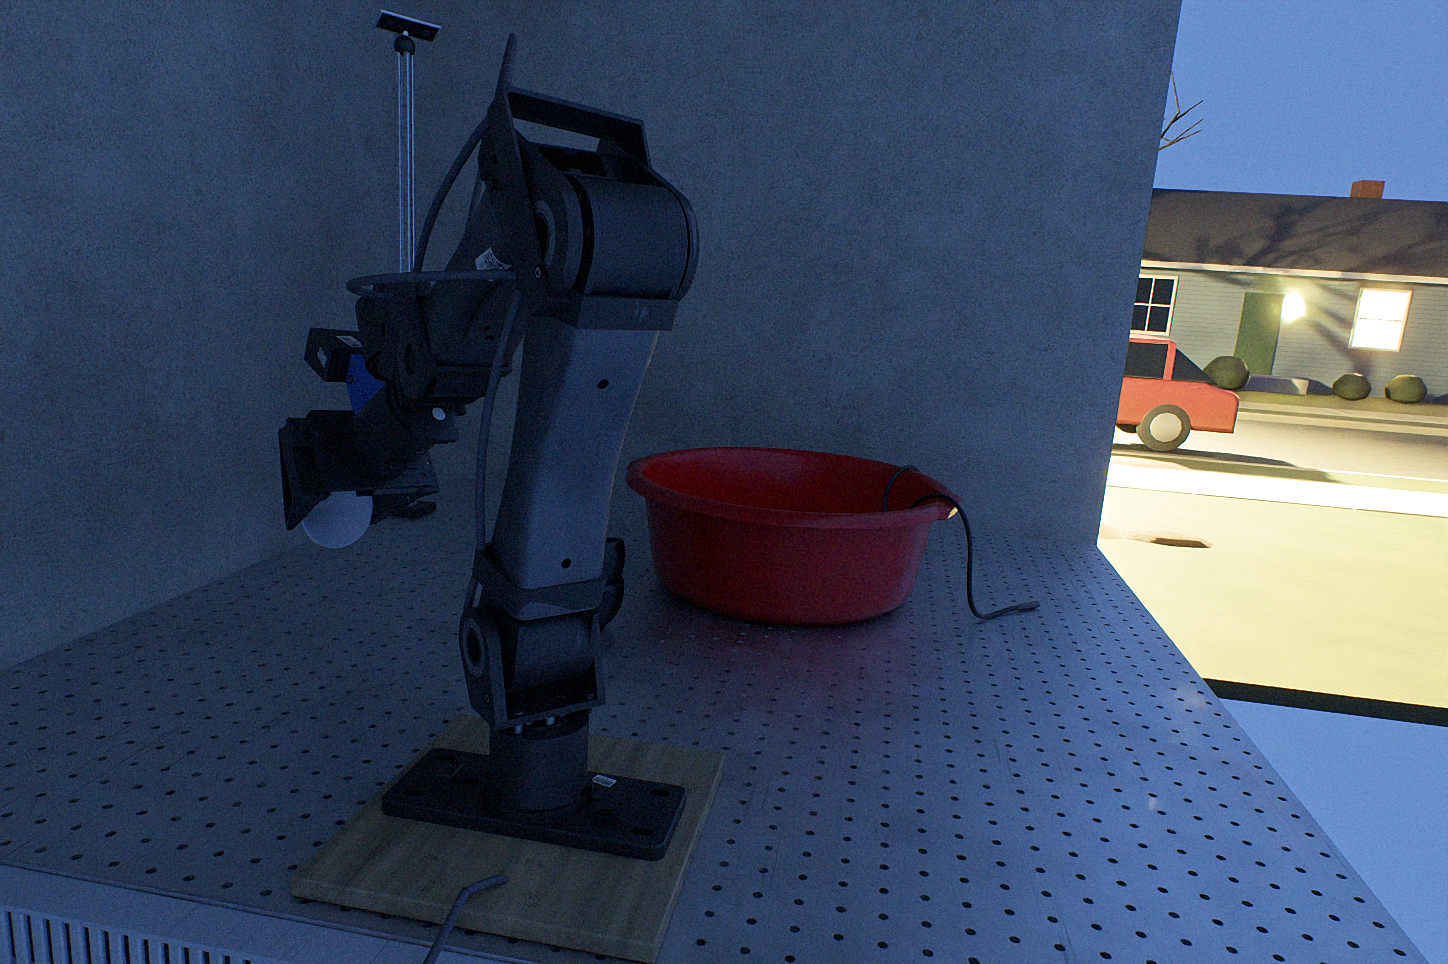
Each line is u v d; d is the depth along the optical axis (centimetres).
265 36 127.2
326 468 77.6
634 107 154.2
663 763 69.1
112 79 103.5
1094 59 140.9
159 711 74.6
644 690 84.1
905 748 76.6
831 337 156.0
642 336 50.7
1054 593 120.1
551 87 155.9
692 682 86.4
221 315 124.2
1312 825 69.0
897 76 146.2
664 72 152.2
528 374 52.1
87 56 100.1
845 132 149.2
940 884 59.2
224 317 124.8
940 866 61.1
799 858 60.9
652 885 55.1
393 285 75.2
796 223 153.3
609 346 49.9
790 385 158.8
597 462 55.0
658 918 52.3
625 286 47.9
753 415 161.0
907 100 146.7
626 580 114.1
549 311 48.2
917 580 121.7
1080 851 63.8
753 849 61.6
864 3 145.0
